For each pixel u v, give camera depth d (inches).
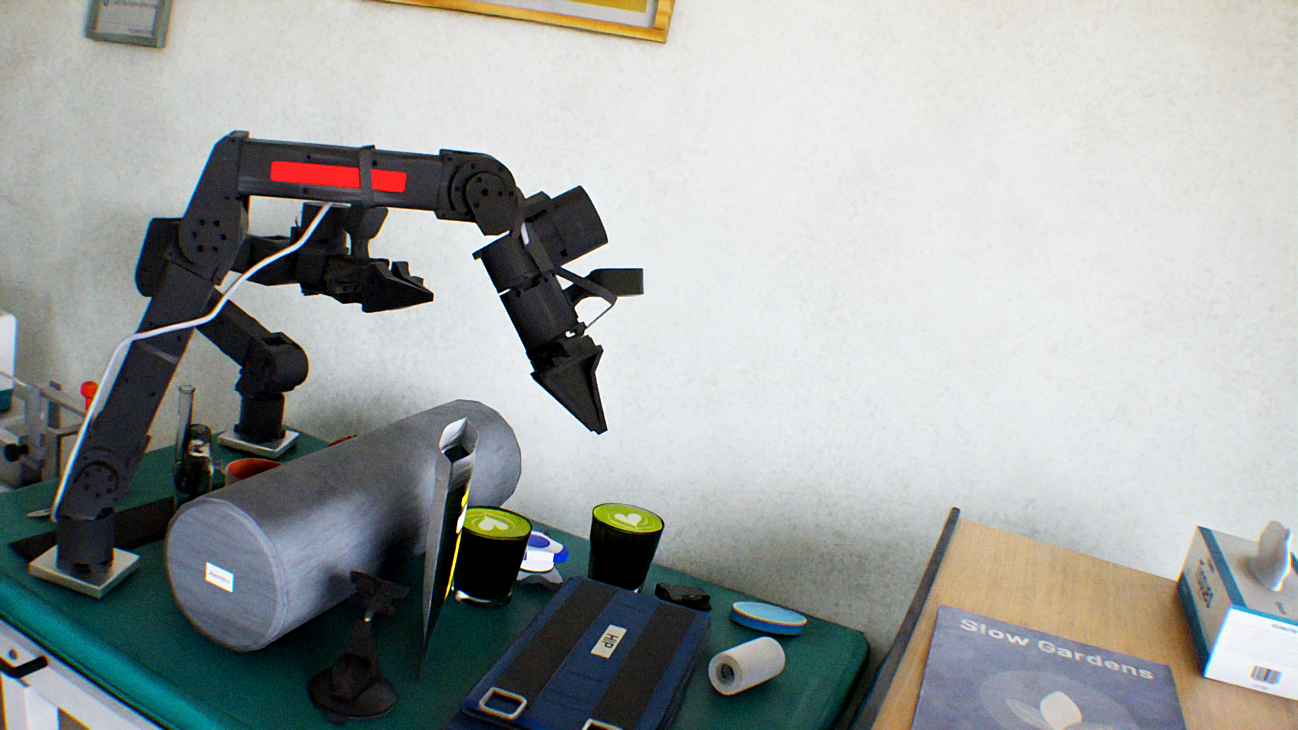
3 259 77.34
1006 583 37.88
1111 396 48.55
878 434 53.17
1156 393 47.68
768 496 55.75
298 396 66.53
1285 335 44.87
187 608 37.69
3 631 38.52
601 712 36.77
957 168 50.03
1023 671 30.36
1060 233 48.55
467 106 59.41
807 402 54.34
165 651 36.20
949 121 49.86
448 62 59.52
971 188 49.90
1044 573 39.57
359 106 62.13
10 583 37.66
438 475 38.01
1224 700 30.42
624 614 44.93
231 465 46.69
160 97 68.35
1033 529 50.74
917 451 52.52
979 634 32.57
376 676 36.41
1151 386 47.73
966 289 50.63
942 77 49.68
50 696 40.77
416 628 42.60
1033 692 29.07
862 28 50.80
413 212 61.57
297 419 66.81
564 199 40.18
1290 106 43.37
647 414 57.70
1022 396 50.22
